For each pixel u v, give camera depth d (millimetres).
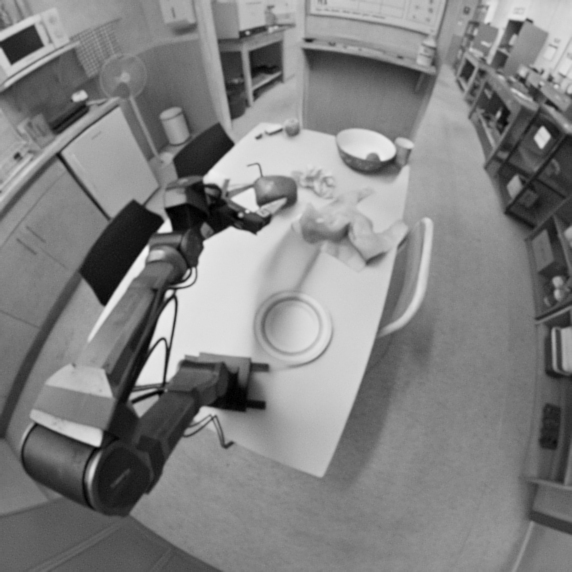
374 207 772
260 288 637
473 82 3045
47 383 125
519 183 1685
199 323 593
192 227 324
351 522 848
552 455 796
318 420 488
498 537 668
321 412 496
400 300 665
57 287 1236
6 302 874
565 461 686
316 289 635
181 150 863
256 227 416
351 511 878
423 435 1044
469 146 2361
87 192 1290
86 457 97
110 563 439
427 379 1186
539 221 1675
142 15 1159
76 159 1030
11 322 923
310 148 932
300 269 663
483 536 696
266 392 518
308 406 503
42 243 1044
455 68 4439
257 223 410
